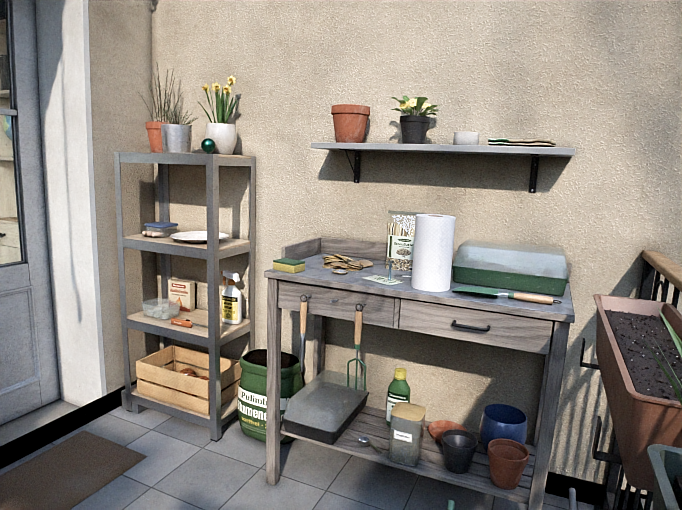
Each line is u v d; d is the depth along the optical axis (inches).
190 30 85.64
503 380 71.61
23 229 84.06
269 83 80.54
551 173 64.59
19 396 85.69
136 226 91.66
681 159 57.99
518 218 67.28
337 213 78.93
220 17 82.61
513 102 65.22
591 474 68.17
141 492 68.19
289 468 75.60
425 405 77.54
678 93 57.05
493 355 71.68
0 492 65.44
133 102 87.55
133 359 94.48
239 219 87.32
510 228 67.94
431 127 70.43
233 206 87.44
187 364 98.37
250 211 85.77
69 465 72.62
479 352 72.51
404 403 65.81
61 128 81.74
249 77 81.98
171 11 86.79
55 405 91.39
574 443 68.56
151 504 65.84
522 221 67.11
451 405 75.67
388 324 59.76
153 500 66.67
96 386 88.26
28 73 80.84
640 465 24.89
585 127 61.99
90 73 78.54
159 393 87.25
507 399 71.77
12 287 82.62
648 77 58.13
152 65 90.49
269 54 79.72
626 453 26.04
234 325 85.69
